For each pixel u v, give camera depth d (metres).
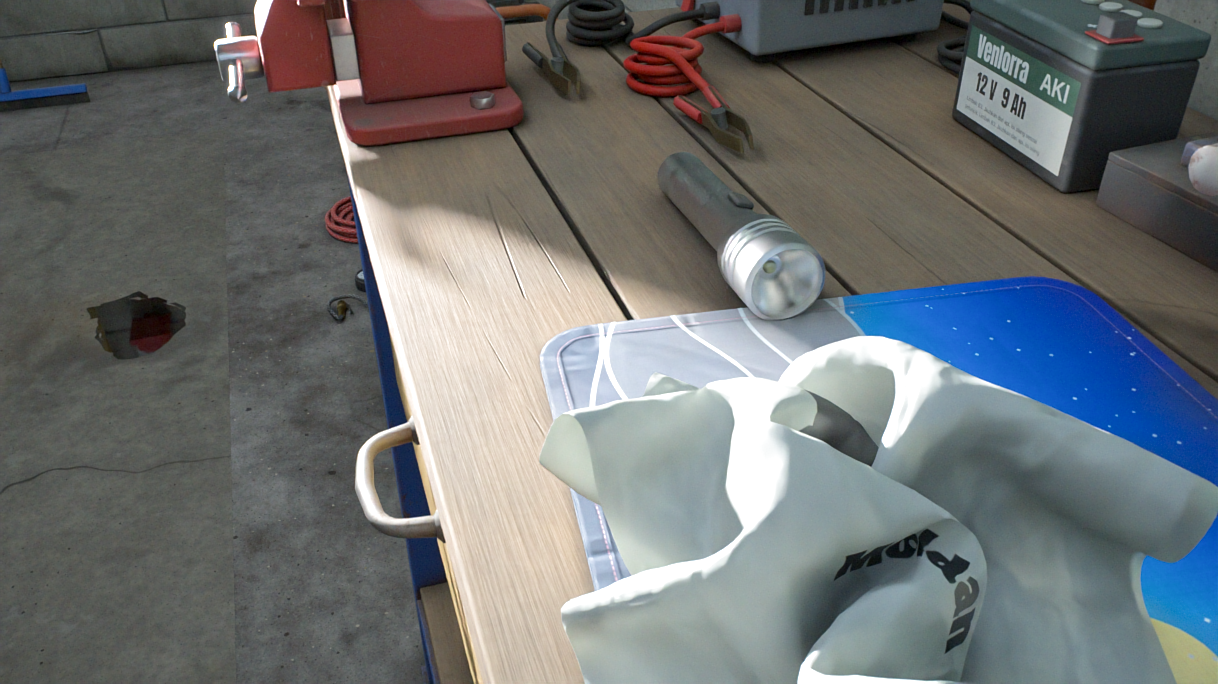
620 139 0.739
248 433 1.834
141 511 1.665
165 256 2.375
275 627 1.466
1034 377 0.486
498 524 0.414
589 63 0.877
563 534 0.409
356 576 1.544
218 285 2.265
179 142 2.935
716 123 0.732
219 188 2.681
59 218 2.547
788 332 0.521
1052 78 0.642
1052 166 0.654
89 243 2.435
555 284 0.571
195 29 3.463
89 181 2.725
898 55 0.879
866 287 0.563
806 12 0.840
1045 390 0.477
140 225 2.508
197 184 2.698
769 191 0.664
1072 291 0.549
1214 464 0.432
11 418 1.876
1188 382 0.480
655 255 0.597
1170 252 0.588
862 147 0.720
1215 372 0.493
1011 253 0.591
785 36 0.848
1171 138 0.646
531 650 0.362
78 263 2.355
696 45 0.814
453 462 0.447
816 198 0.655
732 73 0.850
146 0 3.374
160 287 2.258
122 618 1.480
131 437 1.824
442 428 0.467
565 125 0.763
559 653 0.361
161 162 2.820
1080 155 0.636
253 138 2.960
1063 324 0.523
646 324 0.530
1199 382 0.486
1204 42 0.612
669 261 0.591
